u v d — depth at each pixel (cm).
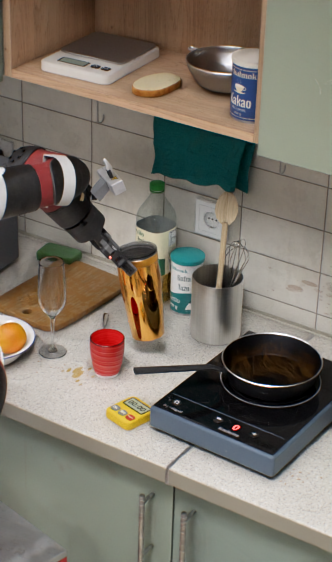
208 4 279.5
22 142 325.0
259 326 301.4
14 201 242.0
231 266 295.9
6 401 273.2
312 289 295.1
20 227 336.5
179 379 281.8
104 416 269.4
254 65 248.9
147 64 281.3
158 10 286.9
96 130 310.9
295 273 295.9
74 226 268.9
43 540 264.9
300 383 262.2
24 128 322.9
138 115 302.6
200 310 291.2
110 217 319.0
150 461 257.1
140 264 276.5
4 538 265.1
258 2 272.9
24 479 283.5
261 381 270.0
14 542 264.1
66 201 250.6
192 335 296.3
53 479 278.4
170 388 278.8
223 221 293.4
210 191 299.9
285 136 244.5
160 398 275.5
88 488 273.6
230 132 253.2
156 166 299.3
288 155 245.8
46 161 249.3
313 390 268.6
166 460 257.2
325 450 261.4
